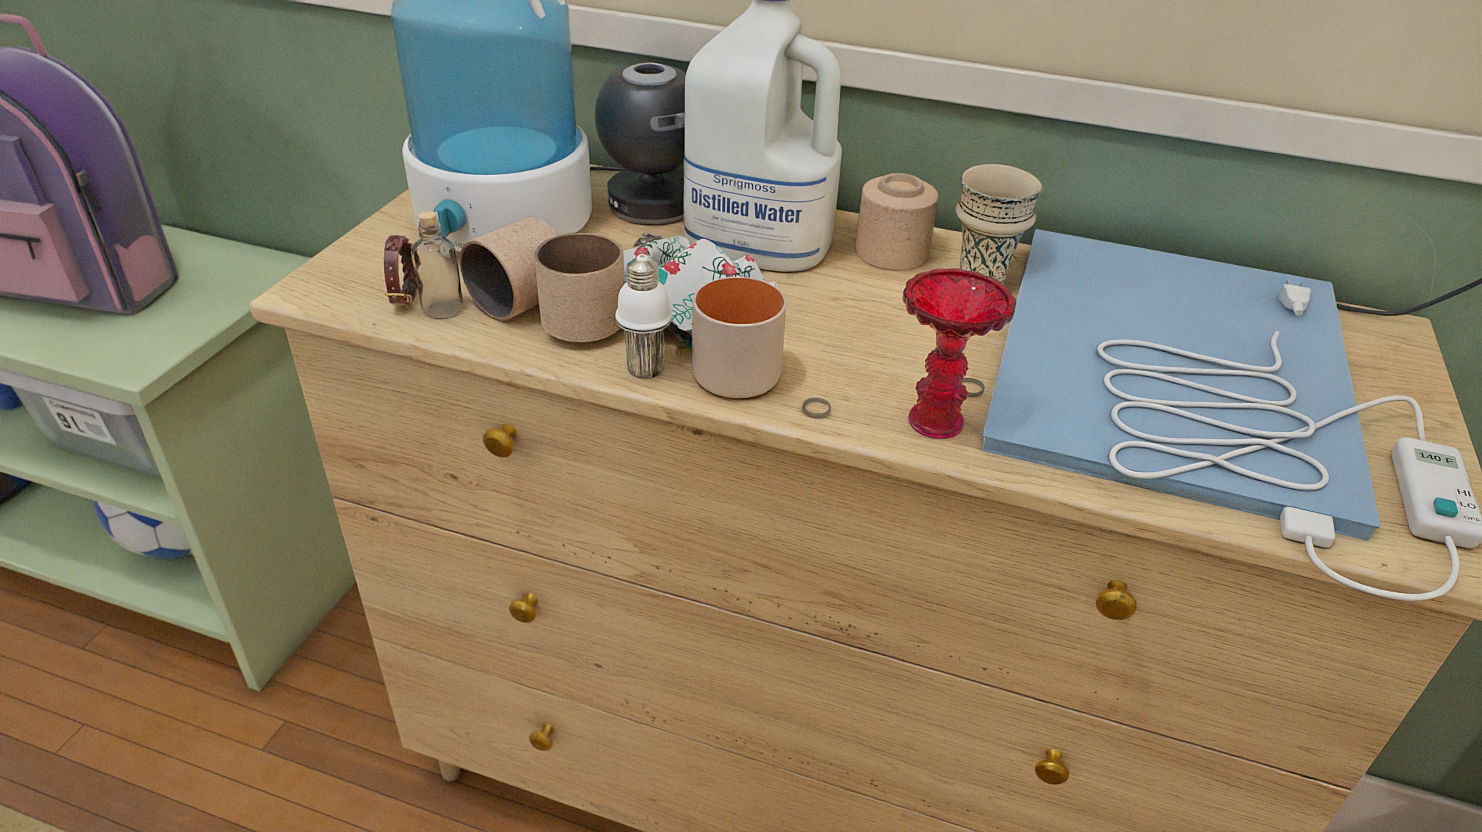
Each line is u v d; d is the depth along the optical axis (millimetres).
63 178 1269
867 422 882
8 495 1824
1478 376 1083
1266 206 1054
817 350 965
